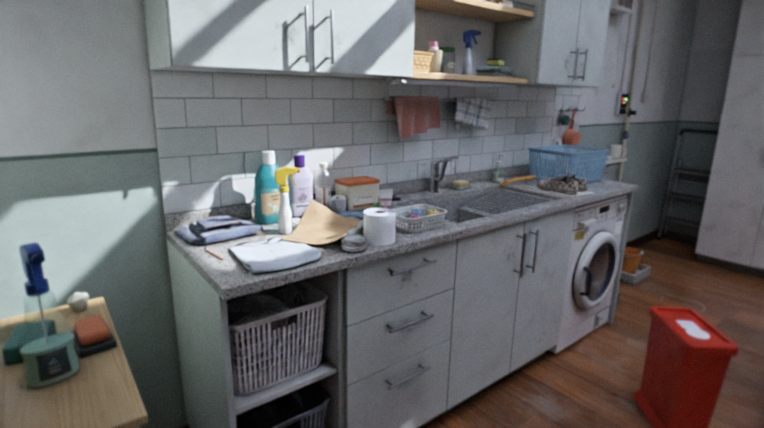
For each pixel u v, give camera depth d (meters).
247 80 1.634
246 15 1.302
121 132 1.427
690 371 1.727
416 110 2.072
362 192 1.864
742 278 3.529
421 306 1.619
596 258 2.638
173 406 1.719
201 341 1.371
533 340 2.190
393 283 1.506
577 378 2.240
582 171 2.506
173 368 1.689
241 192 1.706
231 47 1.294
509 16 2.213
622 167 3.649
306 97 1.795
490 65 2.284
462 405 2.033
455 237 1.628
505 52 2.384
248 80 1.636
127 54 1.393
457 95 2.328
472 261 1.753
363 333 1.467
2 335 0.885
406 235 1.567
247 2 1.296
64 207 1.370
